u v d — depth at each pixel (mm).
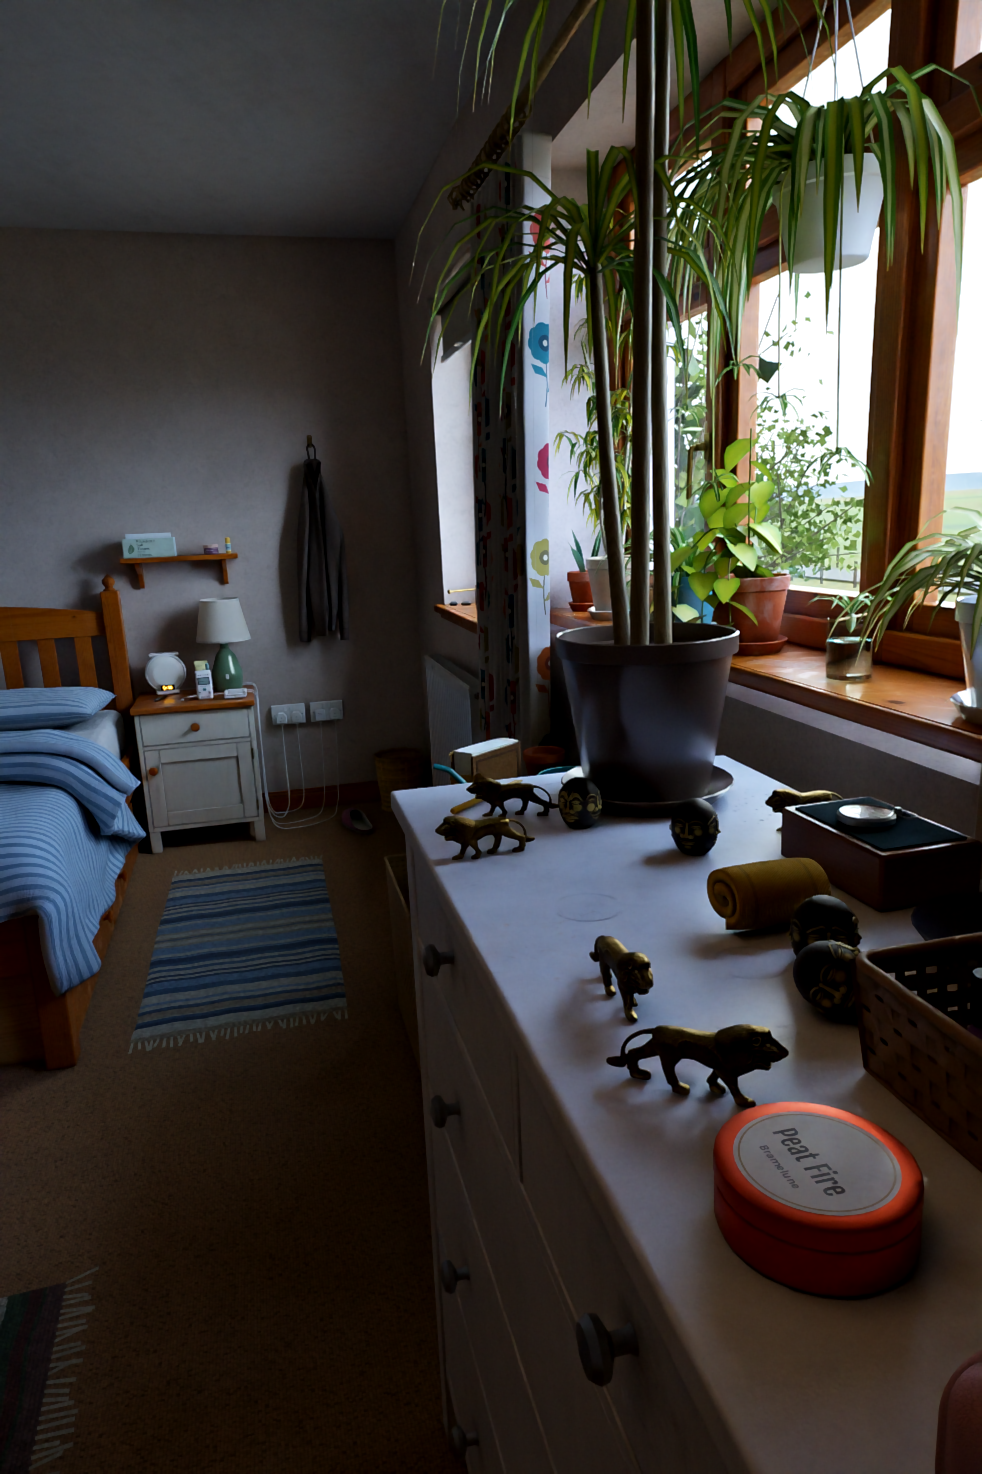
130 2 2207
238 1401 1505
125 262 3881
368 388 4194
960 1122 516
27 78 2556
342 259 4063
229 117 2825
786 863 796
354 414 4203
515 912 851
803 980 649
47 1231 1884
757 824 1053
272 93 2679
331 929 3163
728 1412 382
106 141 2971
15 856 2307
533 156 2050
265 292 4020
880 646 1481
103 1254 1816
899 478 1426
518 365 2169
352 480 4259
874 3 1410
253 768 4131
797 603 1725
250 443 4129
